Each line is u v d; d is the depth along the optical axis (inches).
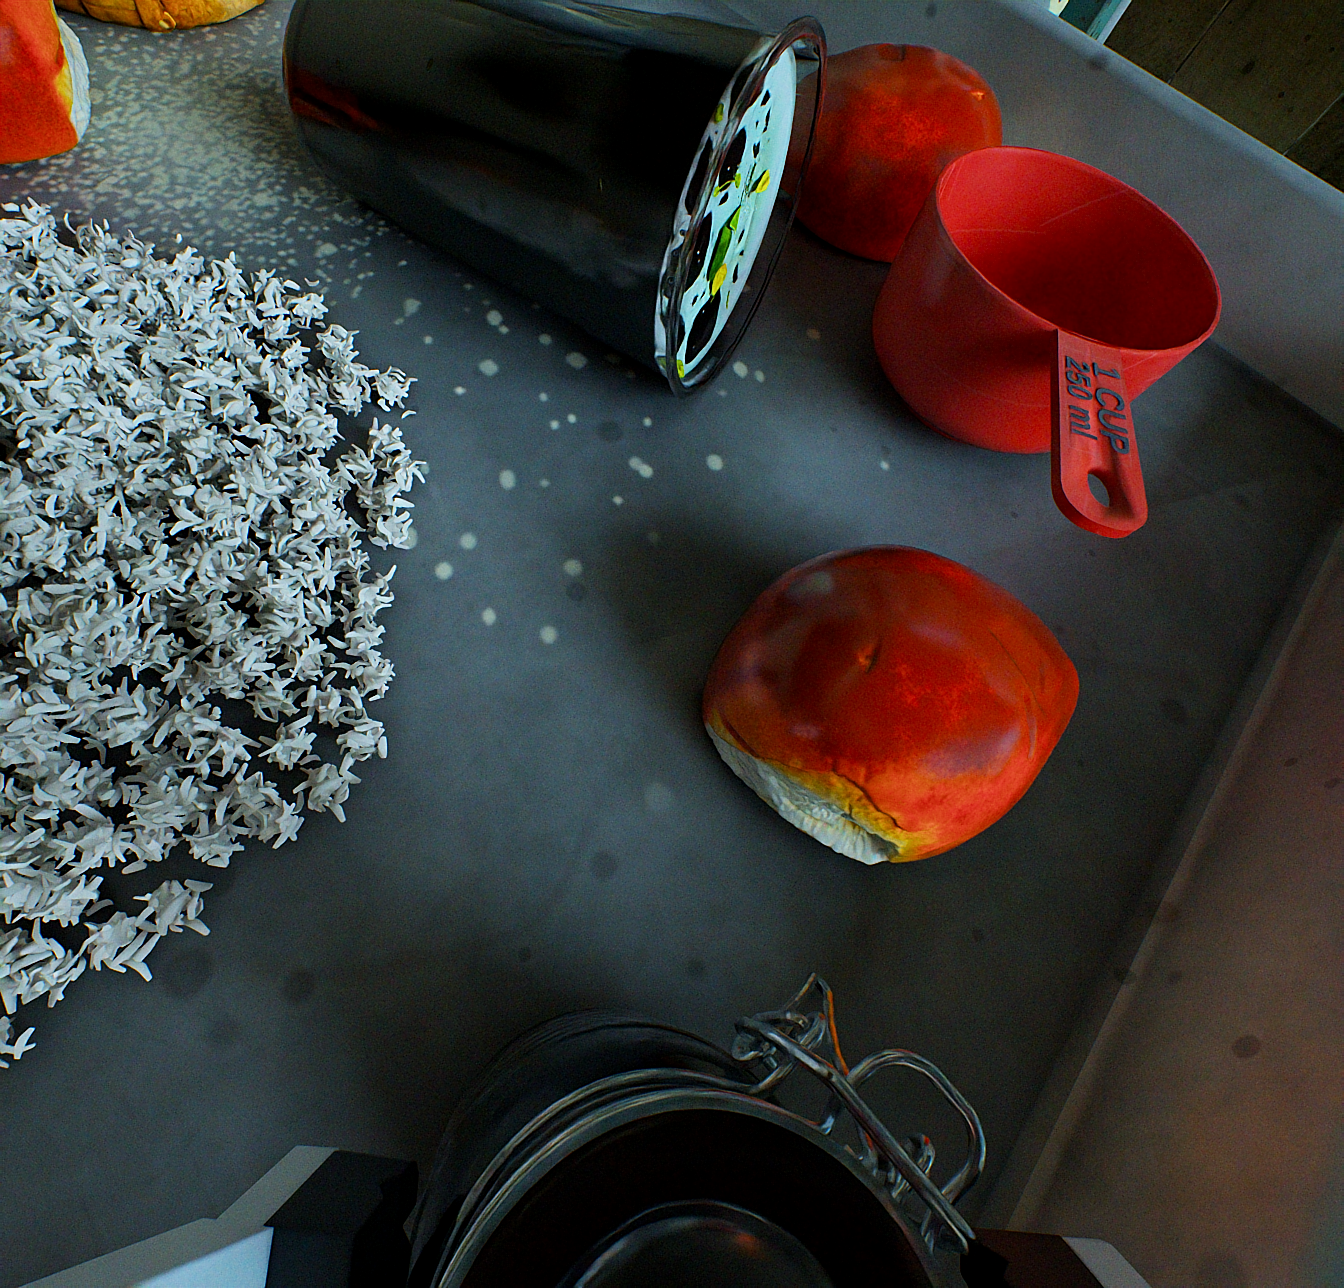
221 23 10.97
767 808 6.98
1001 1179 5.92
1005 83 11.76
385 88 7.43
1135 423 10.66
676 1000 6.08
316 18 7.68
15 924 5.49
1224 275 11.32
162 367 7.88
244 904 5.82
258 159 9.77
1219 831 7.45
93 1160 4.97
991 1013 6.51
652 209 6.53
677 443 8.86
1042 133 11.83
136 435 7.02
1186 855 7.48
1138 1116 5.62
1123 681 8.47
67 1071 5.16
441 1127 5.41
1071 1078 6.32
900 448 9.53
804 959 6.42
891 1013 6.35
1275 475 10.72
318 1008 5.60
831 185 10.33
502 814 6.51
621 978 6.08
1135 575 9.27
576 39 6.69
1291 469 10.85
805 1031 3.40
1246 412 11.29
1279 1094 4.88
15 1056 4.89
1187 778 8.02
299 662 6.44
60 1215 4.82
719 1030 6.04
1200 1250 4.53
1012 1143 6.06
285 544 6.85
